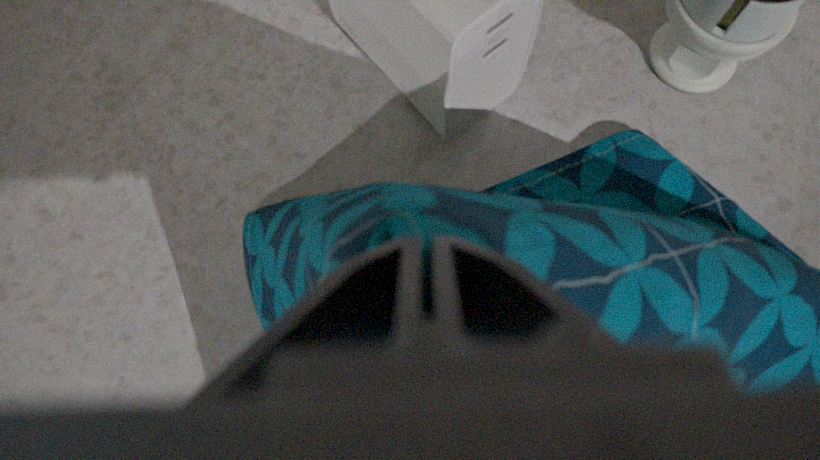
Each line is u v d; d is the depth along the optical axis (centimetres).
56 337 21.6
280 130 24.0
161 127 24.1
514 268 8.1
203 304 21.9
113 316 21.8
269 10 25.6
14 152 23.8
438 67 19.3
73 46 25.2
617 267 12.9
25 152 23.8
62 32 25.4
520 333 8.3
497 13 17.9
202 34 25.3
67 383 21.1
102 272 22.3
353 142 23.8
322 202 17.3
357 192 15.9
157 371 21.2
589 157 23.1
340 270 8.2
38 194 23.2
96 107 24.3
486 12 17.5
